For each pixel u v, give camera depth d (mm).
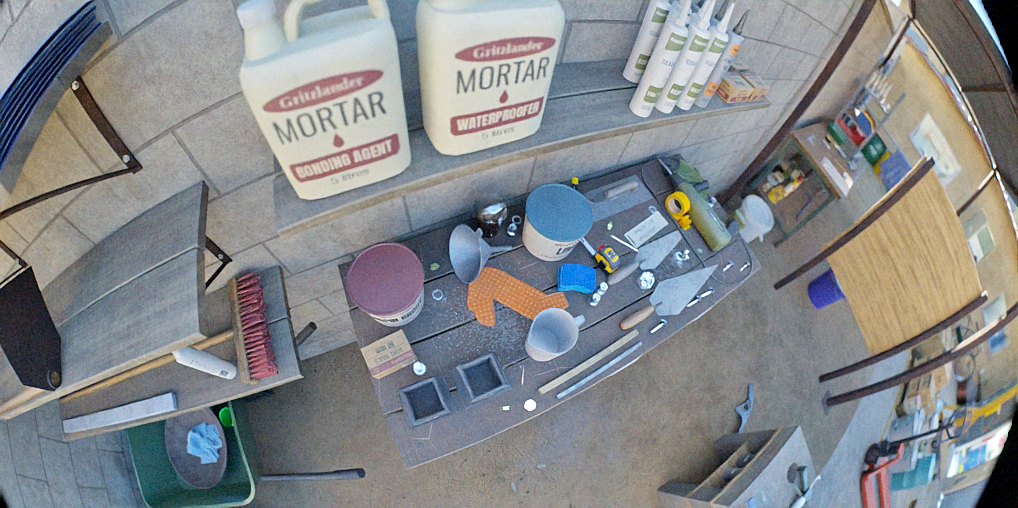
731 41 525
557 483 1412
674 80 585
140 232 448
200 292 425
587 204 954
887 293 1089
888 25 1004
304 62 289
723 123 1352
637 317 917
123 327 356
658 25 561
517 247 1044
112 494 530
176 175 474
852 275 1366
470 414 800
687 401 1636
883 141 3208
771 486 862
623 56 759
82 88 203
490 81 424
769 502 825
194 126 427
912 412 1207
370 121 395
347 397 1536
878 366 1714
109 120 289
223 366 657
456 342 889
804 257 2225
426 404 793
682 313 975
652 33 582
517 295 963
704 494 1054
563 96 649
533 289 975
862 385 1634
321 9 398
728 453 1378
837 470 1291
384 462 1401
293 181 434
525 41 386
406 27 497
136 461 692
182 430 967
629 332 935
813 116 2018
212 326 756
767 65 1032
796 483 849
